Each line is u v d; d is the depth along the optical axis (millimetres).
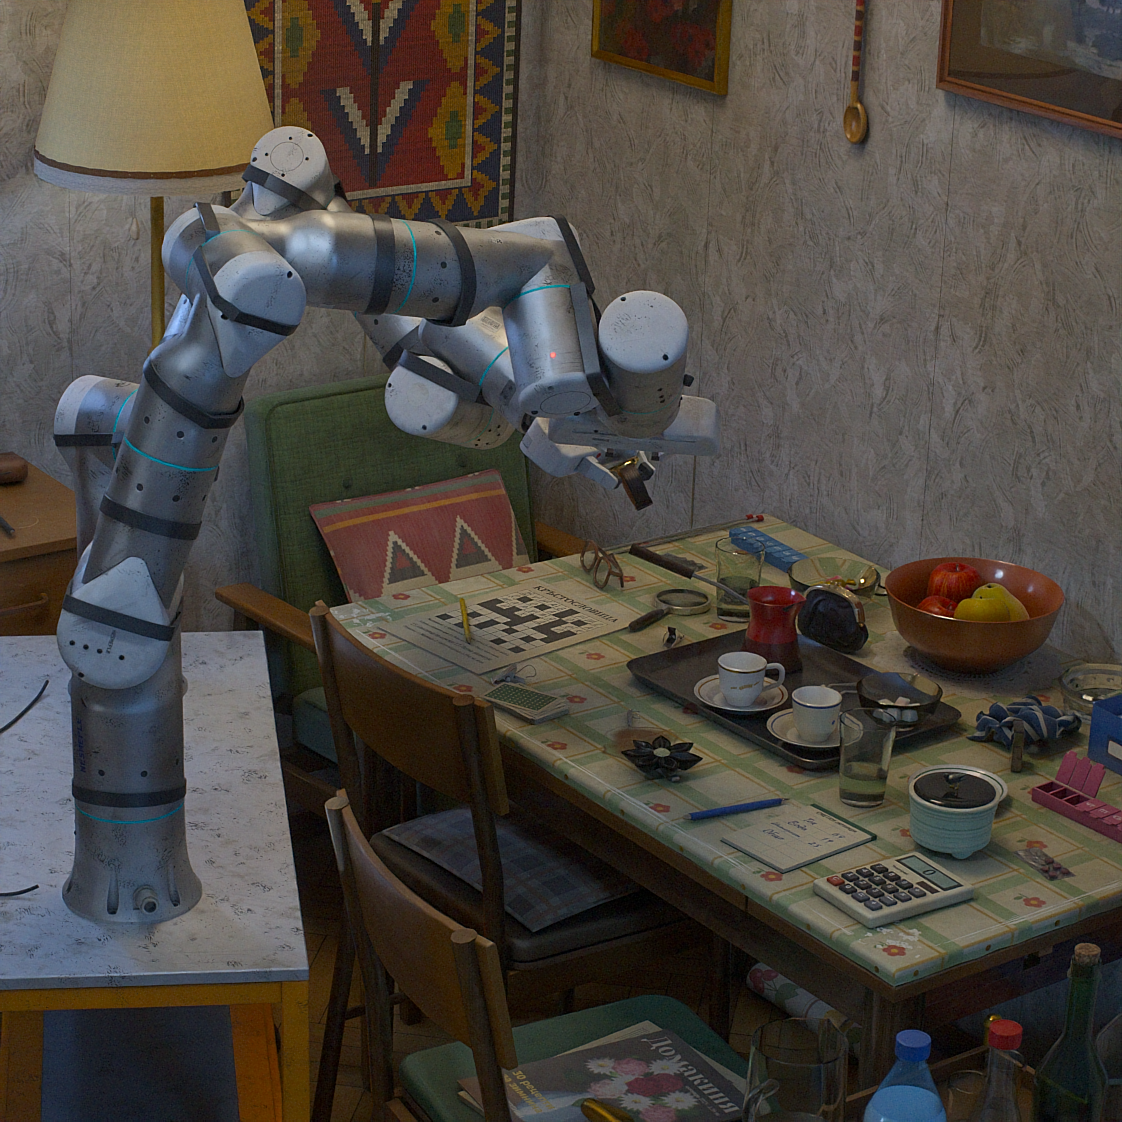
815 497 4345
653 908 3764
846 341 4221
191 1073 3584
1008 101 3825
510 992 3678
